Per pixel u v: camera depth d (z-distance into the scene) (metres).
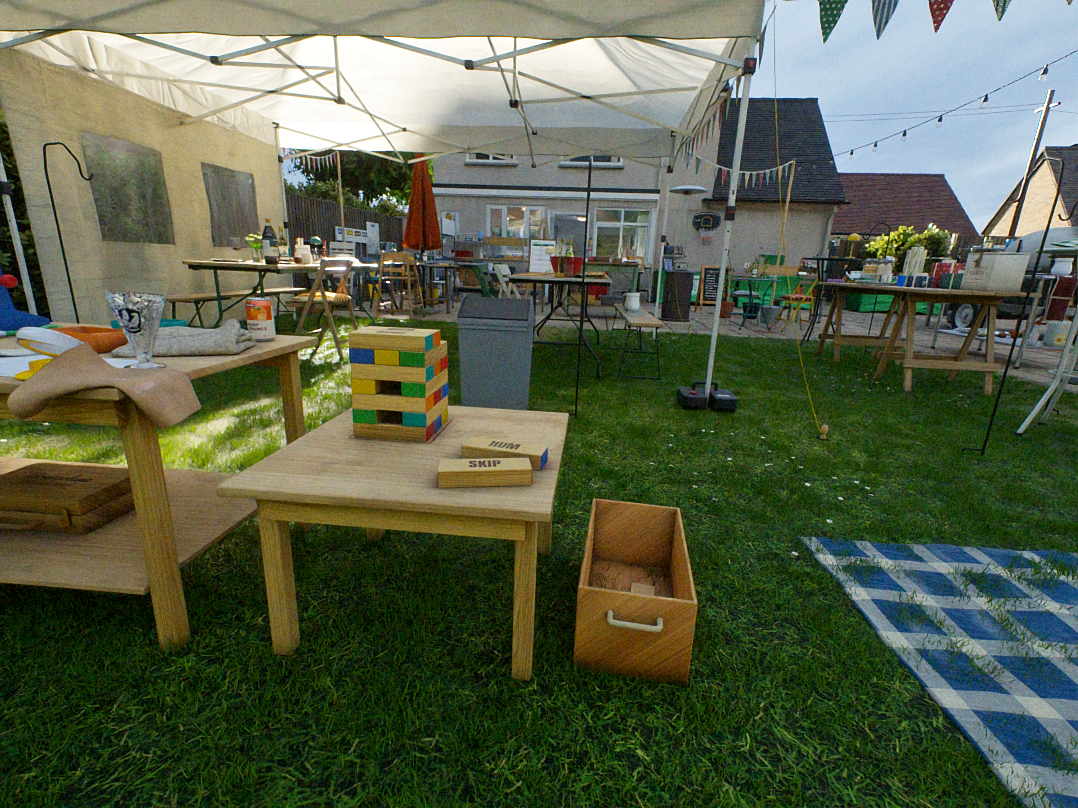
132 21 2.928
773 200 13.310
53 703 0.977
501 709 0.991
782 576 1.456
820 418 3.052
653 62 4.132
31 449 2.087
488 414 1.439
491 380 2.690
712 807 0.810
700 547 1.590
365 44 4.752
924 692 1.078
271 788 0.834
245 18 2.864
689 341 5.960
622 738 0.942
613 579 1.396
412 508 0.913
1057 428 3.010
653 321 3.762
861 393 3.732
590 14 2.695
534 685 1.050
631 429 2.688
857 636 1.213
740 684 1.075
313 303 4.096
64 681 0.997
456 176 14.198
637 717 0.984
